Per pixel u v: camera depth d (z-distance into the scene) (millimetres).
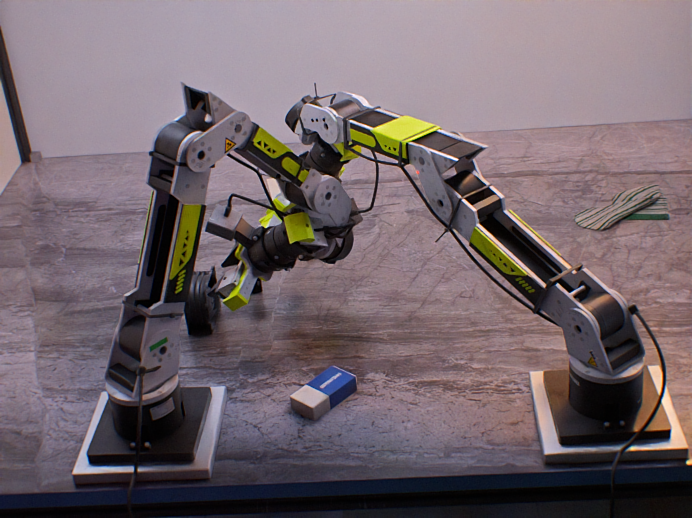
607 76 2269
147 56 2269
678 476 1417
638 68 2259
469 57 2255
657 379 1535
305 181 1550
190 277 1447
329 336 1719
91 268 1959
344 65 2269
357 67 2271
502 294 1785
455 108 2311
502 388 1573
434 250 1923
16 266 1985
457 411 1536
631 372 1418
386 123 1616
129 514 1407
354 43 2245
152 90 2306
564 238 1925
